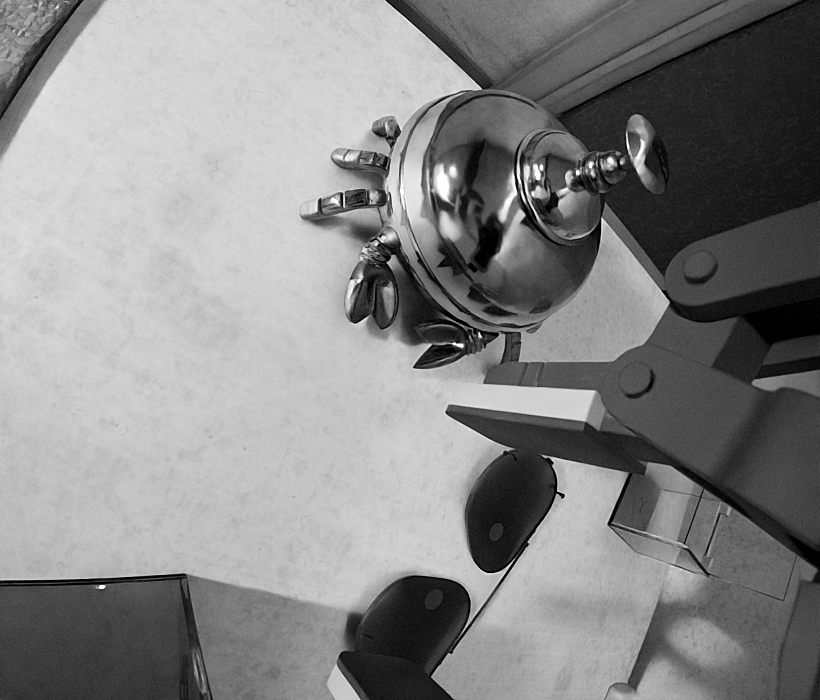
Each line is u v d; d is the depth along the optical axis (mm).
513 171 120
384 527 155
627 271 244
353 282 137
